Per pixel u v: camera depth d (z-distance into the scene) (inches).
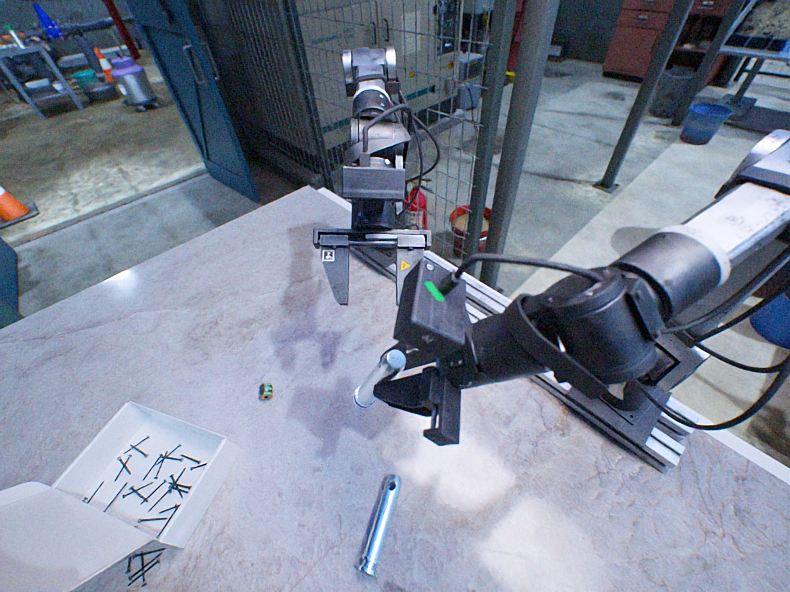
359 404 16.84
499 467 22.32
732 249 9.78
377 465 22.76
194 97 89.85
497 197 57.05
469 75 135.61
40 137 150.74
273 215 43.84
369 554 18.70
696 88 117.51
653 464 21.77
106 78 215.02
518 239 86.33
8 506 18.23
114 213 104.01
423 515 20.69
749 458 22.05
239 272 36.63
